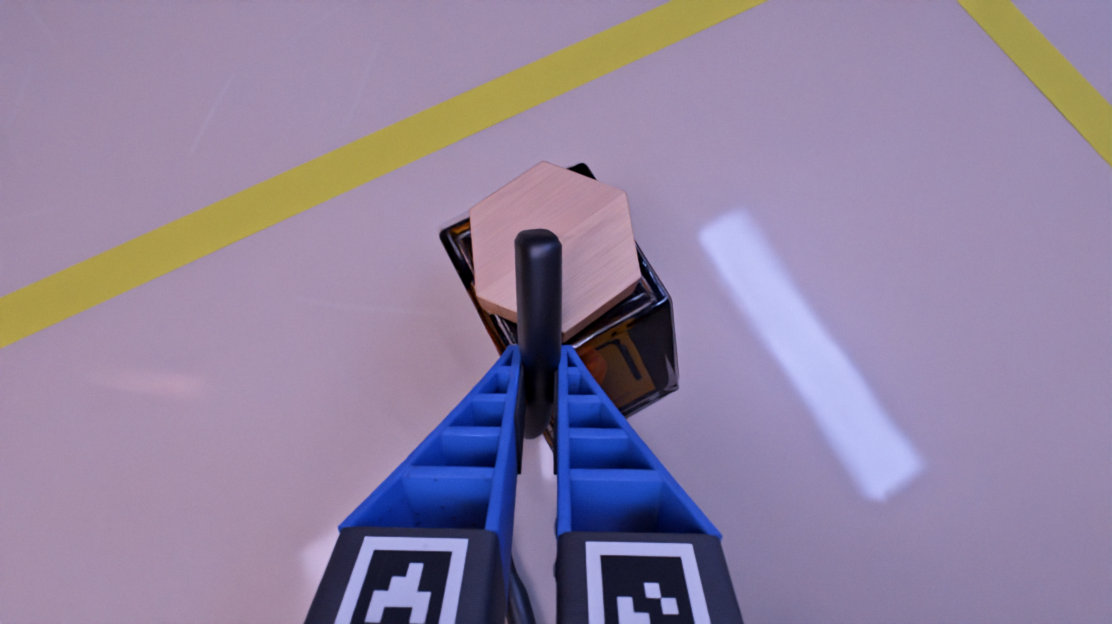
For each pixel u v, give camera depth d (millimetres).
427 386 272
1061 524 248
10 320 286
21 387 276
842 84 318
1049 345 272
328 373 275
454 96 321
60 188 309
